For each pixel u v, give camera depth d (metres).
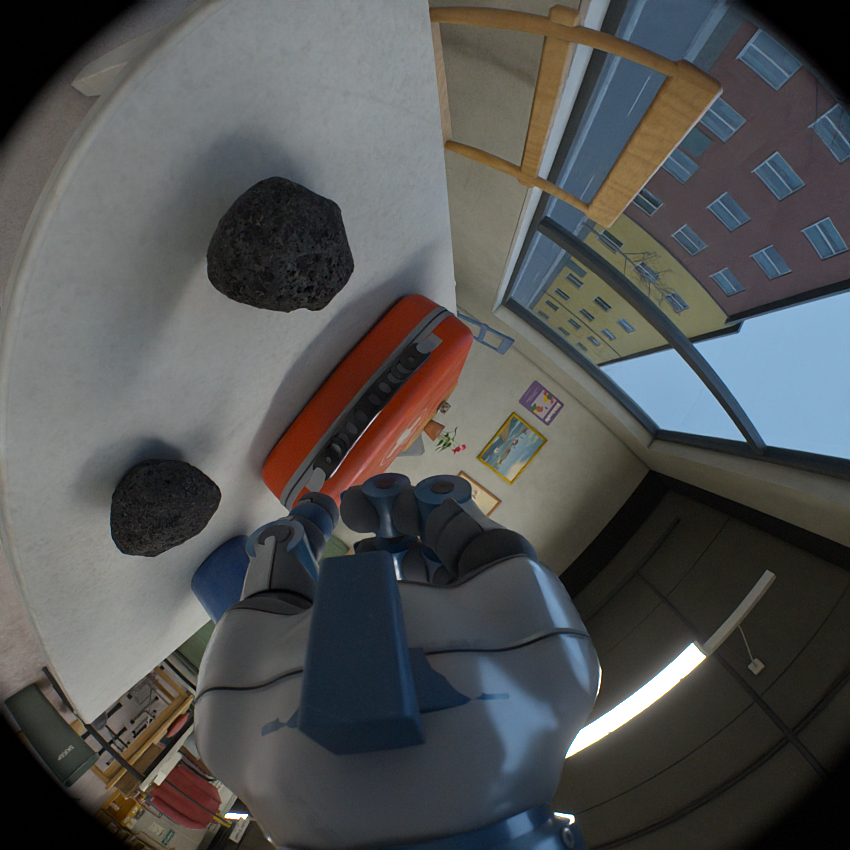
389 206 0.140
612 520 2.789
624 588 2.364
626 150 0.283
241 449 0.181
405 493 0.106
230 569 0.218
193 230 0.063
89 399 0.059
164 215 0.051
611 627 2.142
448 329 0.239
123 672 0.134
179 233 0.059
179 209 0.054
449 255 0.270
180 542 0.103
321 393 0.227
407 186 0.137
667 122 0.197
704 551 1.807
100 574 0.089
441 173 0.150
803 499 0.780
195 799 0.794
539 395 2.744
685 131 0.192
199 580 0.203
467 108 0.574
